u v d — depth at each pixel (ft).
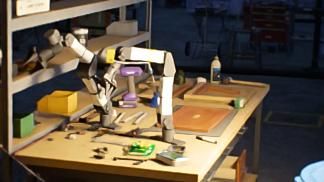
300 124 27.305
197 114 14.935
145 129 13.680
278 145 24.347
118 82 18.048
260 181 20.587
